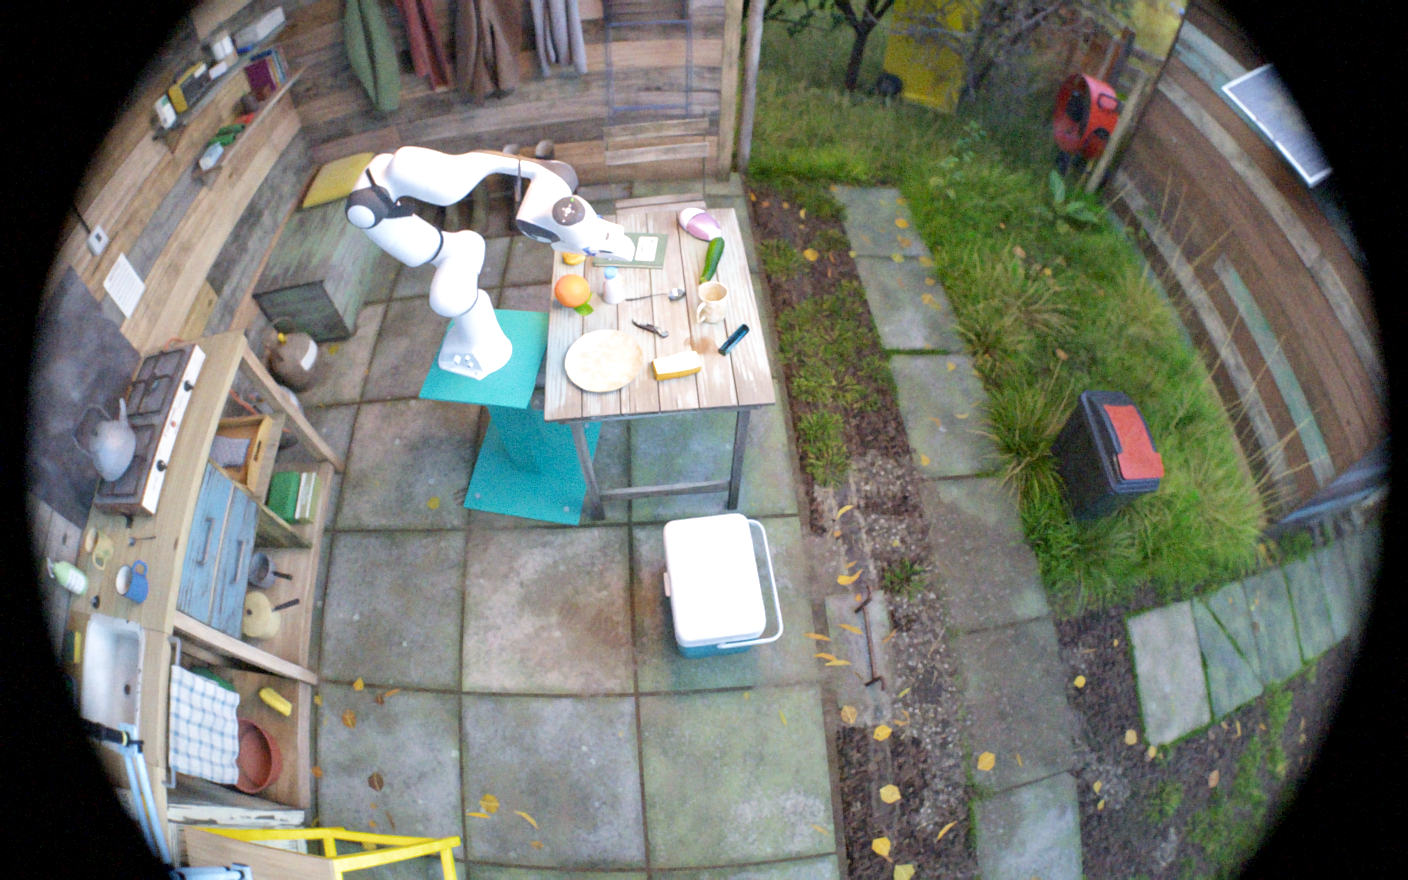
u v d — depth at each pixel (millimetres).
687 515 2202
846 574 2108
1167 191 2581
